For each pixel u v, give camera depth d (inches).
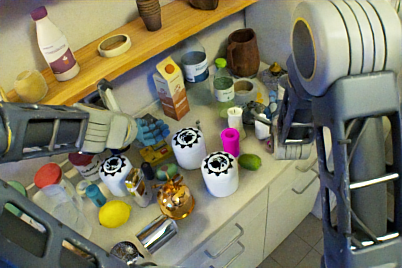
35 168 36.18
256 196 33.04
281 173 34.68
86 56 30.68
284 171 35.08
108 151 40.71
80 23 31.01
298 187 45.47
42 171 33.85
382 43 9.22
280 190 40.00
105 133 19.20
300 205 52.83
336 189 10.83
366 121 10.05
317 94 11.04
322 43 9.42
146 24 31.22
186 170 36.39
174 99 39.80
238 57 43.45
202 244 30.18
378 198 10.56
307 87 11.68
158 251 28.27
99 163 36.82
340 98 9.91
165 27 32.01
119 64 28.14
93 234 32.07
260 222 41.57
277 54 46.37
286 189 41.65
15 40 27.06
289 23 40.51
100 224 31.44
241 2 33.79
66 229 10.83
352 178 10.81
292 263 58.67
